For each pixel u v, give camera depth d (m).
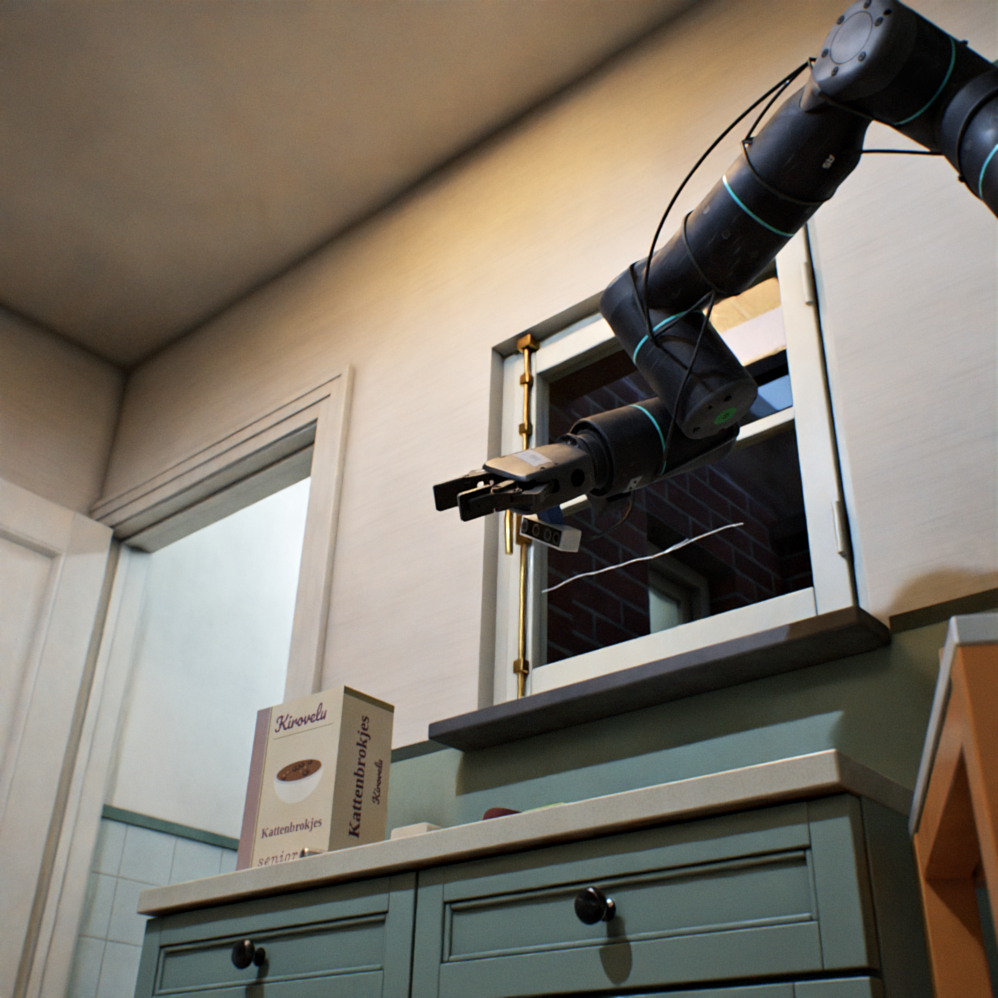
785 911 0.909
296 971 1.241
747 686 1.640
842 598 1.631
